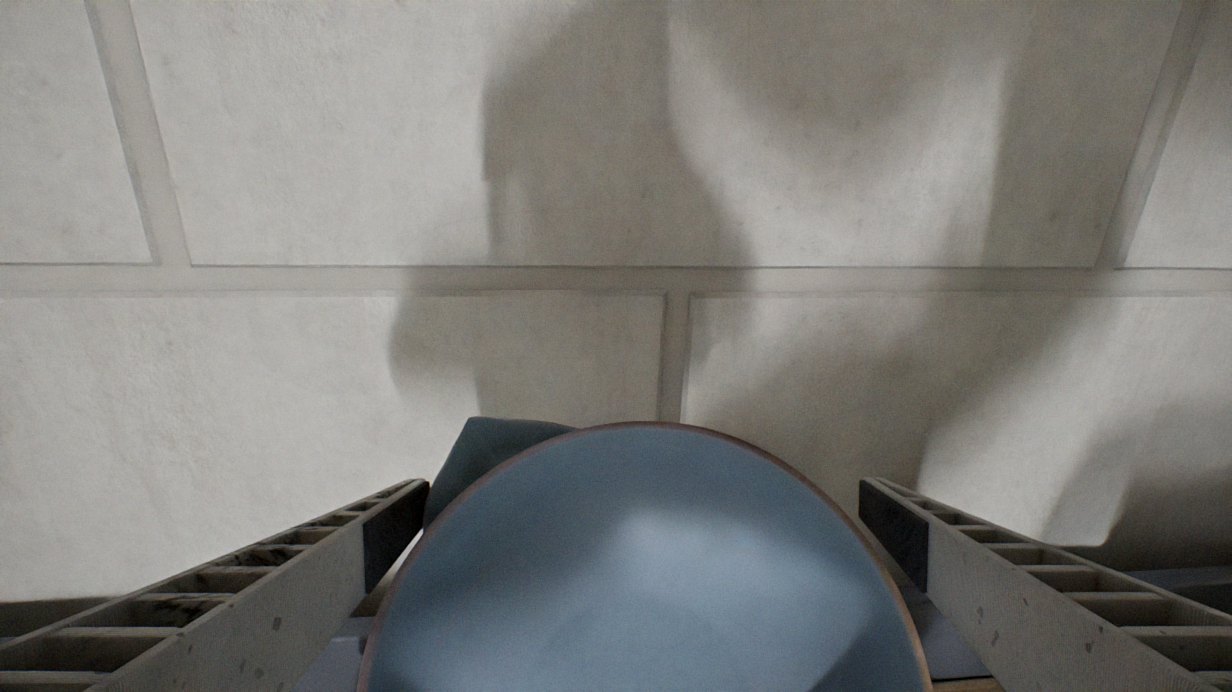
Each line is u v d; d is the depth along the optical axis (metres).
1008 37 0.296
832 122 0.302
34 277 0.291
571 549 0.158
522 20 0.270
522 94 0.282
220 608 0.077
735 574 0.157
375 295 0.311
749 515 0.157
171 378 0.315
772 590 0.153
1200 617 0.076
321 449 0.340
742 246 0.322
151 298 0.299
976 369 0.367
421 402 0.336
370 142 0.283
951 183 0.321
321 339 0.316
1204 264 0.356
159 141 0.275
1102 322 0.364
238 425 0.329
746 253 0.323
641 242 0.315
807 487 0.140
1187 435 0.405
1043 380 0.376
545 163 0.295
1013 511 0.414
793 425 0.368
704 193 0.309
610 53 0.280
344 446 0.341
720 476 0.156
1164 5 0.298
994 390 0.374
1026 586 0.085
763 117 0.298
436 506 0.142
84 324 0.300
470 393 0.337
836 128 0.304
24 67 0.257
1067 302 0.356
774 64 0.289
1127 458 0.407
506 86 0.280
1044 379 0.375
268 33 0.262
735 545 0.158
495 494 0.143
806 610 0.149
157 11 0.254
